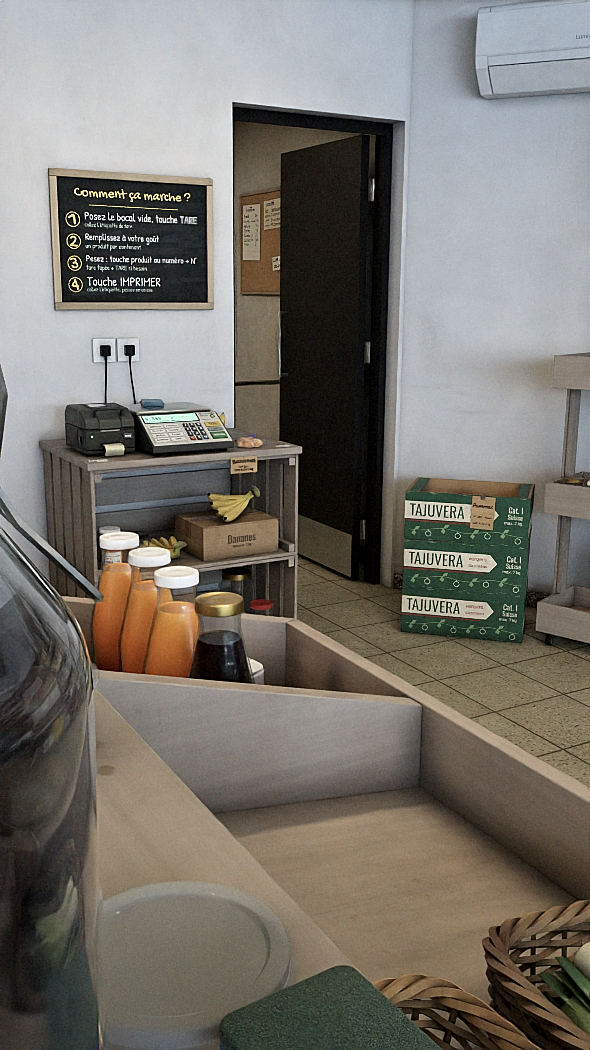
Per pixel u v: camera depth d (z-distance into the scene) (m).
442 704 1.094
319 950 0.469
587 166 3.764
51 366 3.497
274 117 3.808
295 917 0.494
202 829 0.574
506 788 0.986
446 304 4.100
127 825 0.577
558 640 3.810
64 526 3.415
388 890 0.883
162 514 3.793
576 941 0.750
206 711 0.959
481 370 4.096
